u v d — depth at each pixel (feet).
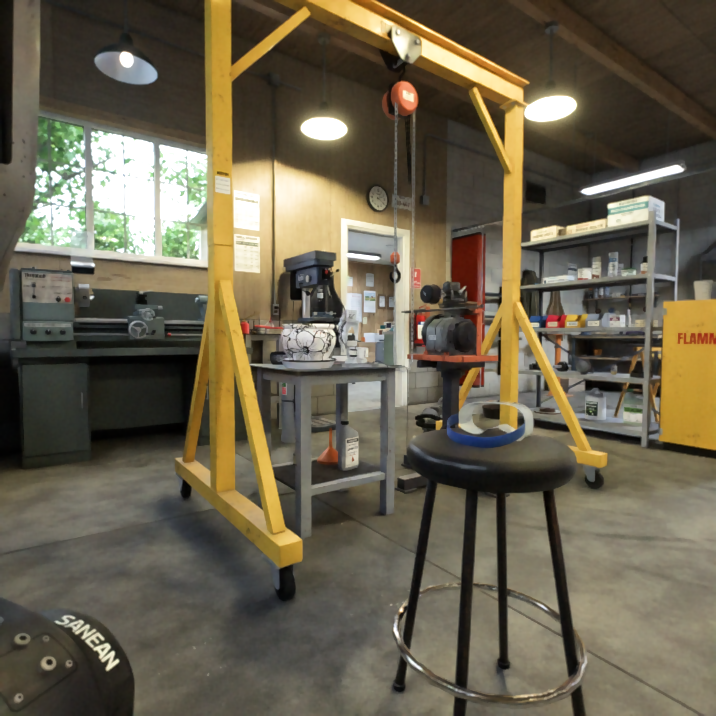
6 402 11.122
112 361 12.399
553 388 8.986
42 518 6.963
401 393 18.394
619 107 18.285
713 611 4.654
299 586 5.093
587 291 26.008
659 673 3.792
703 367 10.521
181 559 5.700
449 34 13.910
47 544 6.106
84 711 0.632
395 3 12.625
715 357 10.332
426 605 4.741
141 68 10.653
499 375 21.831
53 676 0.621
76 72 11.662
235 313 5.912
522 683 3.677
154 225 13.175
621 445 11.808
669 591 5.018
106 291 11.807
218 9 5.925
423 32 8.015
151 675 3.750
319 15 6.942
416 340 18.219
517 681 3.698
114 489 8.290
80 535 6.375
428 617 4.538
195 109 13.364
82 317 11.526
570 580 5.238
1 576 5.283
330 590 5.015
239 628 4.357
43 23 11.232
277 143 14.872
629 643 4.163
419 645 4.126
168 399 12.387
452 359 8.091
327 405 16.376
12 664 0.600
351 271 31.560
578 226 13.235
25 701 0.575
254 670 3.810
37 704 0.583
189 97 13.255
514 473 2.661
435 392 19.436
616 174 24.619
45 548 5.982
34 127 0.781
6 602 0.700
